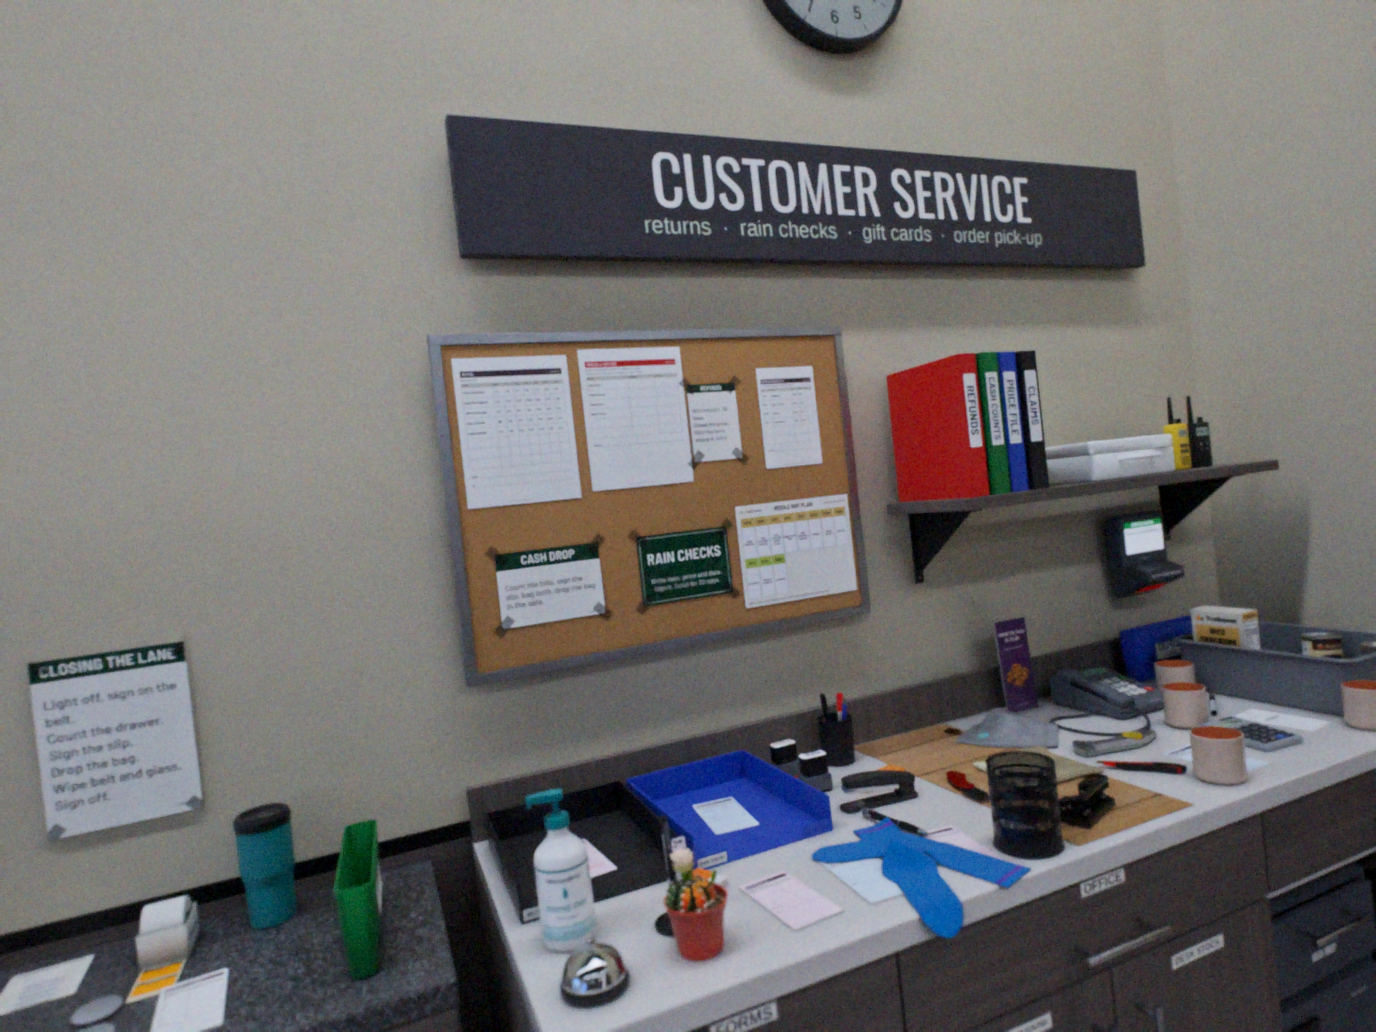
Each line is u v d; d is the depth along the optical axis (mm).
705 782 1625
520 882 1291
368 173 1484
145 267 1346
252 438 1399
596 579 1586
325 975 1123
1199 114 2240
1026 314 2086
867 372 1892
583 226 1584
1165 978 1284
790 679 1789
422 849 1483
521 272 1587
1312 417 2059
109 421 1321
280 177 1428
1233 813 1317
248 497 1394
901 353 1931
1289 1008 1475
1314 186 2000
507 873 1249
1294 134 2028
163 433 1349
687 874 1049
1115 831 1249
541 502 1551
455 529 1484
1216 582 2333
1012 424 1693
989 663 2005
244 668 1384
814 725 1759
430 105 1530
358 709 1451
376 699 1463
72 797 1281
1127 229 2162
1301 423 2084
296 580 1419
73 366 1304
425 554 1503
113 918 1300
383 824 1461
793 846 1323
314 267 1445
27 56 1293
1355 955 1547
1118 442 1842
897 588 1906
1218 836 1341
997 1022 1153
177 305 1362
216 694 1367
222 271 1389
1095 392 2171
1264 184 2105
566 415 1573
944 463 1716
